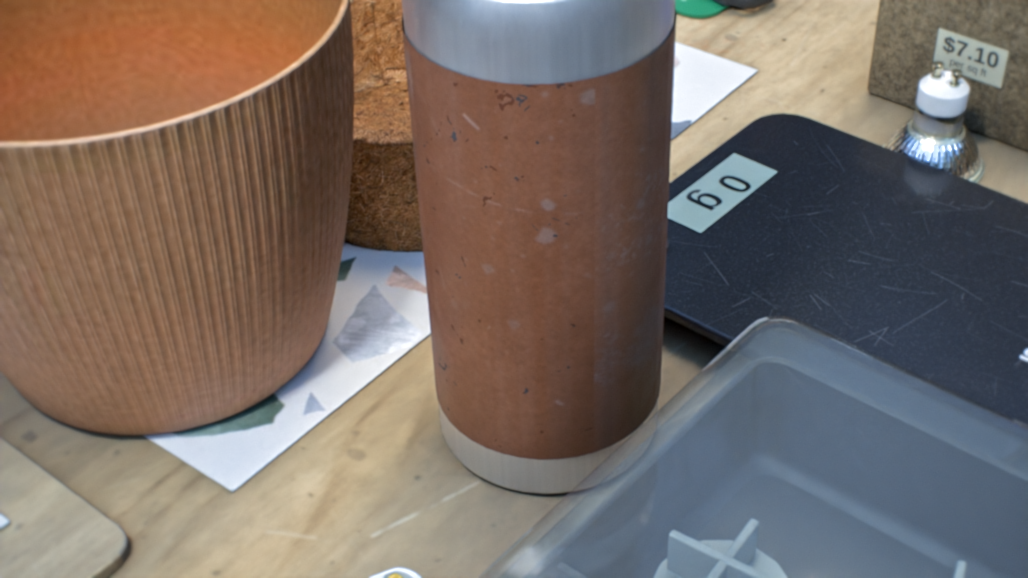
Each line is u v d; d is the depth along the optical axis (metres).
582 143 0.427
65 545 0.504
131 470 0.540
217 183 0.465
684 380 0.572
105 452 0.547
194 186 0.461
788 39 0.783
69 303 0.481
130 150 0.443
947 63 0.695
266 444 0.547
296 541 0.511
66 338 0.496
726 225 0.622
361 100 0.721
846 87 0.743
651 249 0.474
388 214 0.626
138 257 0.471
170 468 0.540
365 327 0.600
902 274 0.593
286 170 0.486
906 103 0.723
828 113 0.724
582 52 0.408
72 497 0.521
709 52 0.774
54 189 0.446
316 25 0.567
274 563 0.503
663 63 0.433
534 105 0.416
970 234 0.613
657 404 0.540
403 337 0.594
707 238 0.615
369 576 0.498
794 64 0.762
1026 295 0.581
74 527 0.510
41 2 0.583
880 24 0.710
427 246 0.481
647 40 0.420
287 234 0.504
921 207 0.629
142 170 0.448
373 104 0.718
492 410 0.500
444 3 0.409
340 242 0.556
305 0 0.566
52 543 0.505
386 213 0.626
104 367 0.509
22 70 0.589
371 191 0.620
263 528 0.516
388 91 0.727
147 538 0.513
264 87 0.459
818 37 0.784
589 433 0.504
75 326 0.490
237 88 0.612
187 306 0.494
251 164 0.471
